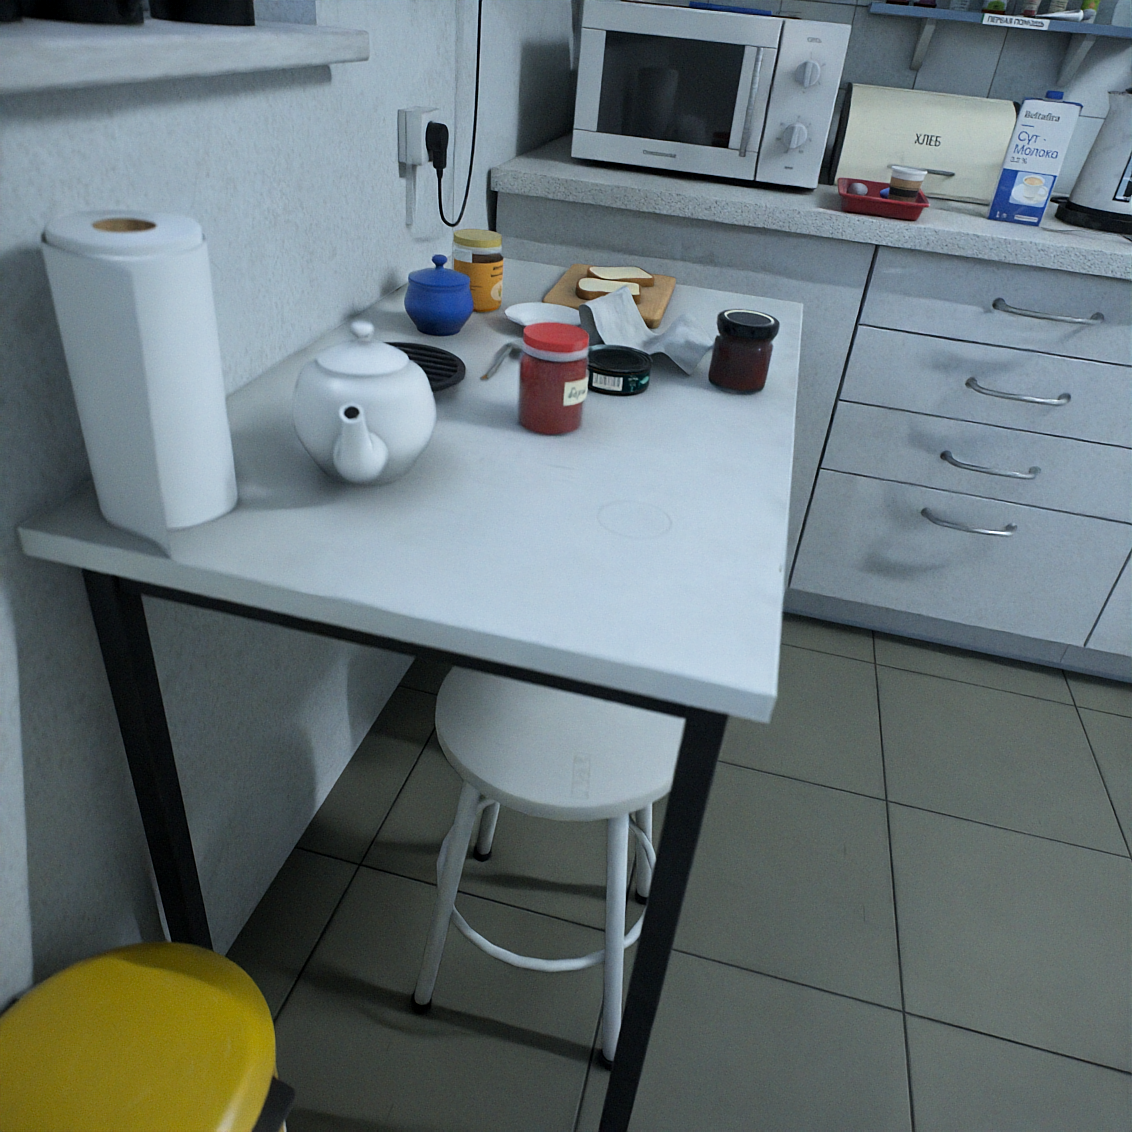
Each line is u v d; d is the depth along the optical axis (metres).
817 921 1.339
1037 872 1.454
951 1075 1.159
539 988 1.211
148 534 0.690
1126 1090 1.162
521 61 1.678
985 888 1.418
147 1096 0.694
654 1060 1.142
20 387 0.676
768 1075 1.138
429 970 1.131
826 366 1.667
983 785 1.612
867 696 1.797
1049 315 1.492
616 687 0.630
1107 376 1.560
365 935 1.255
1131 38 1.735
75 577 0.777
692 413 1.004
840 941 1.313
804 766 1.614
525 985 1.213
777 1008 1.216
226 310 0.916
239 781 1.152
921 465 1.718
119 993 0.762
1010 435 1.650
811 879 1.403
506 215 1.668
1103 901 1.416
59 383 0.713
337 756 1.472
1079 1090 1.157
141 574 0.686
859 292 1.587
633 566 0.722
